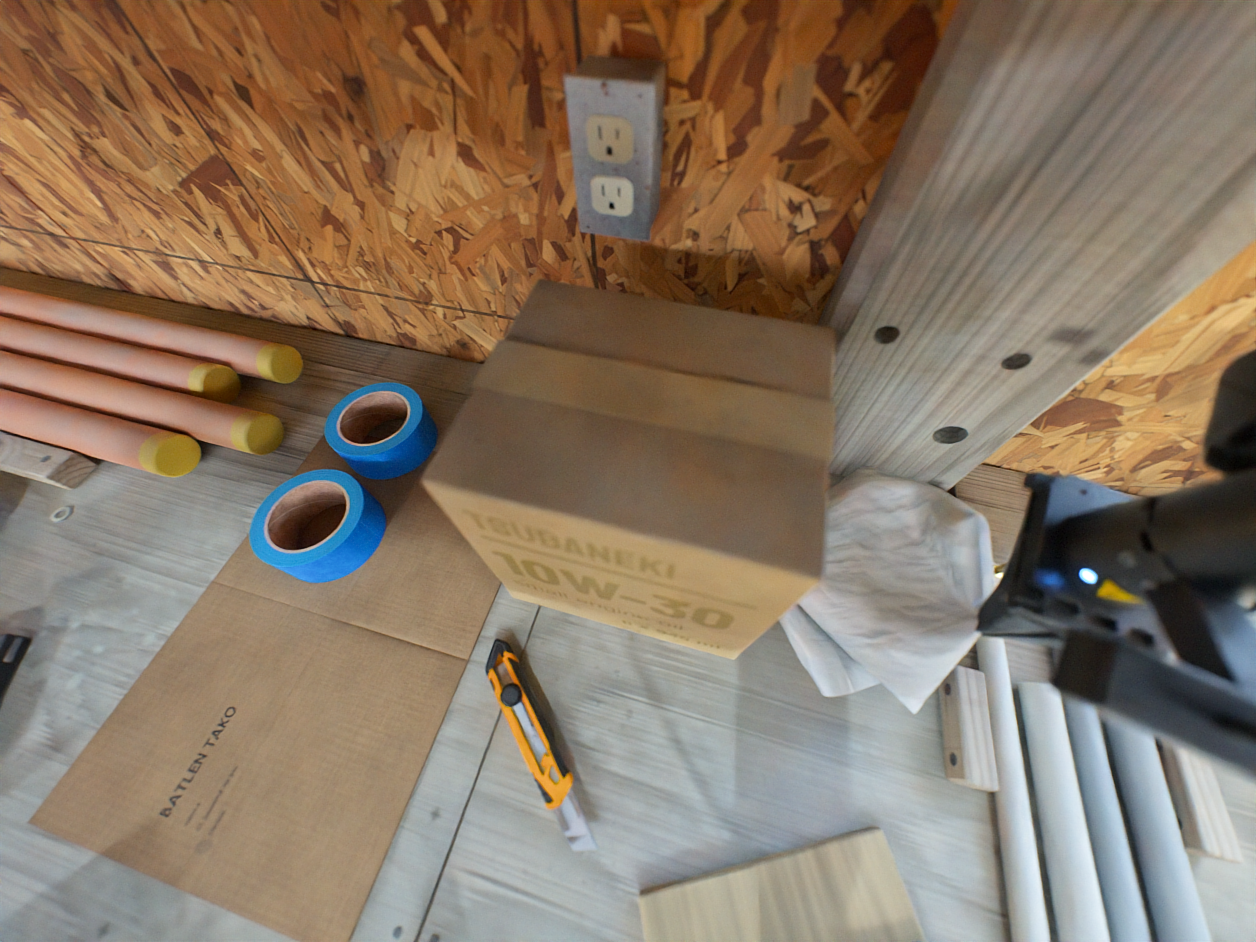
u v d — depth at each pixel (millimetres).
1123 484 523
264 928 342
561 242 456
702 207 391
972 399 407
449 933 339
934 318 354
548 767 381
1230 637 198
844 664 416
